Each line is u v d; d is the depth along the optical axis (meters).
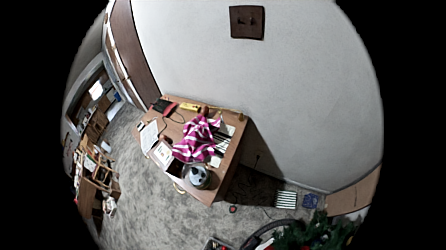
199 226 0.730
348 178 0.296
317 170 0.508
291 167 0.663
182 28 0.290
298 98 0.308
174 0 0.169
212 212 0.815
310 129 0.360
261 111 0.460
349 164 0.253
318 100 0.254
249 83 0.386
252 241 0.541
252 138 0.655
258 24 0.194
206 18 0.235
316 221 0.317
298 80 0.262
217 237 0.659
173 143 0.459
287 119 0.407
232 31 0.248
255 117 0.509
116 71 1.100
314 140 0.381
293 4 0.084
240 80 0.396
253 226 0.692
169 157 0.342
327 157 0.379
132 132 0.543
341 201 0.317
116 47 0.491
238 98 0.474
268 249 0.499
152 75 0.649
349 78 0.099
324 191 0.629
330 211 0.414
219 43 0.306
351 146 0.205
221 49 0.324
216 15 0.217
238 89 0.436
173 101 0.671
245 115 0.520
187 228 0.712
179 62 0.456
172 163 0.336
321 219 0.296
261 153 0.723
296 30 0.148
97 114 1.469
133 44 0.428
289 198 0.731
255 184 0.935
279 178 0.899
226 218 0.772
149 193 0.913
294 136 0.449
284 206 0.698
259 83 0.362
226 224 0.736
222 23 0.238
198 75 0.477
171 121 0.550
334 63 0.125
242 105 0.495
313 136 0.371
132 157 1.223
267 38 0.221
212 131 0.445
